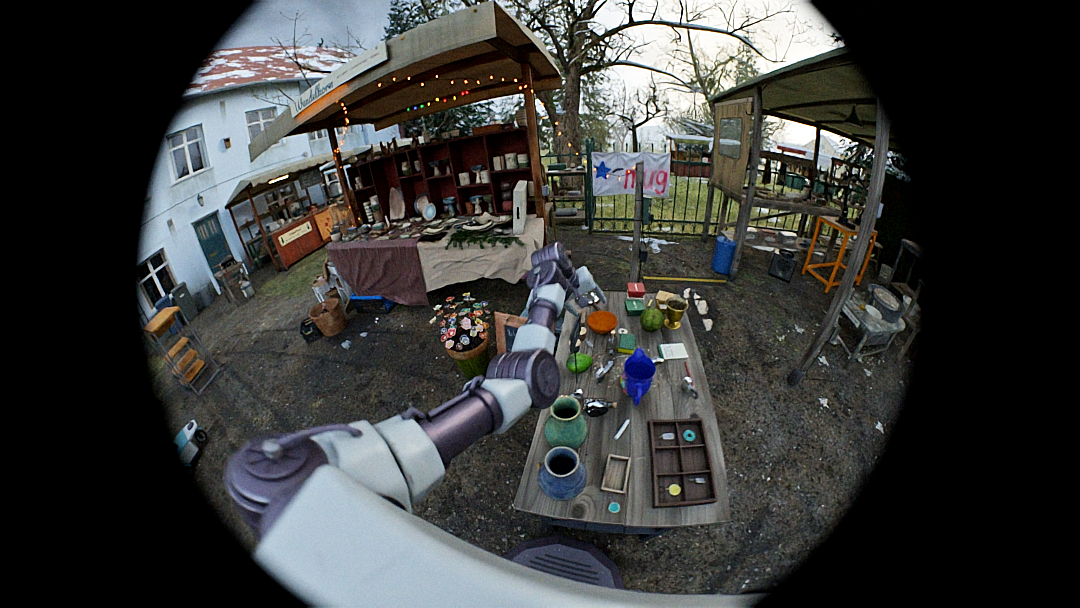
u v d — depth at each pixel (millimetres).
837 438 803
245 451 102
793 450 907
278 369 1919
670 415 673
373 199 2720
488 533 923
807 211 2152
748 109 2271
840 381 1108
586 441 652
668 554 712
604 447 628
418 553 63
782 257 2282
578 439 572
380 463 167
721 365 1602
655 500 455
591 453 619
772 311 1952
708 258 2965
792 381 1252
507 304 2596
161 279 2366
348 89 1025
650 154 3065
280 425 1374
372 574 52
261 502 78
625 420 690
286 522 59
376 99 1954
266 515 71
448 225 2341
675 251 3205
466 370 1732
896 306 855
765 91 1595
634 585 622
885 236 1860
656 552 737
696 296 2343
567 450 481
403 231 2394
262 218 5092
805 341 1545
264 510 73
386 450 179
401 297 2514
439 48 862
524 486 558
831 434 849
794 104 1706
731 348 1711
